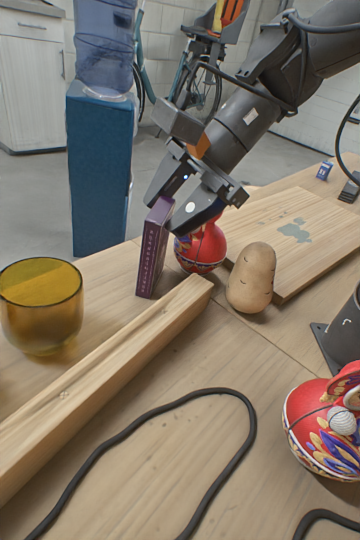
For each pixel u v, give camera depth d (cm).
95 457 30.4
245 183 320.0
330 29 31.1
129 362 34.0
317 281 58.4
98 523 27.6
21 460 26.1
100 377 31.8
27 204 222.3
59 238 201.7
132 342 35.5
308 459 30.2
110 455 31.2
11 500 27.8
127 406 34.8
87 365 32.5
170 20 345.4
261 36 39.3
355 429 27.4
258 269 43.5
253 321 47.8
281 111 40.8
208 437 34.0
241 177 329.5
